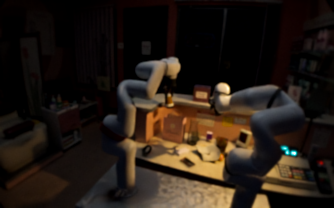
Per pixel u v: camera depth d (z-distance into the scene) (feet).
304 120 1.436
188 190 2.961
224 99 2.621
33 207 4.523
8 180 4.913
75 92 12.115
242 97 1.835
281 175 2.919
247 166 1.779
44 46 10.311
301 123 1.437
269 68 8.453
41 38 9.988
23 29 8.713
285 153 3.376
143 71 2.602
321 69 5.747
